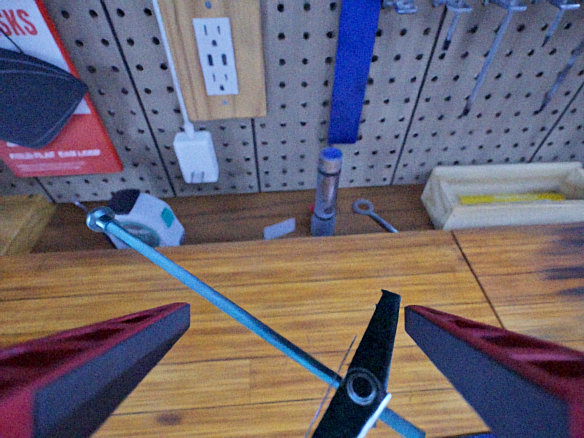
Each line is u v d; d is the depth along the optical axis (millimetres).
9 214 427
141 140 401
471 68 360
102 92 358
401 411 266
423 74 362
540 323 317
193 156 384
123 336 63
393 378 284
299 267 365
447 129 419
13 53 288
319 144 423
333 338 309
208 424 262
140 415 267
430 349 77
